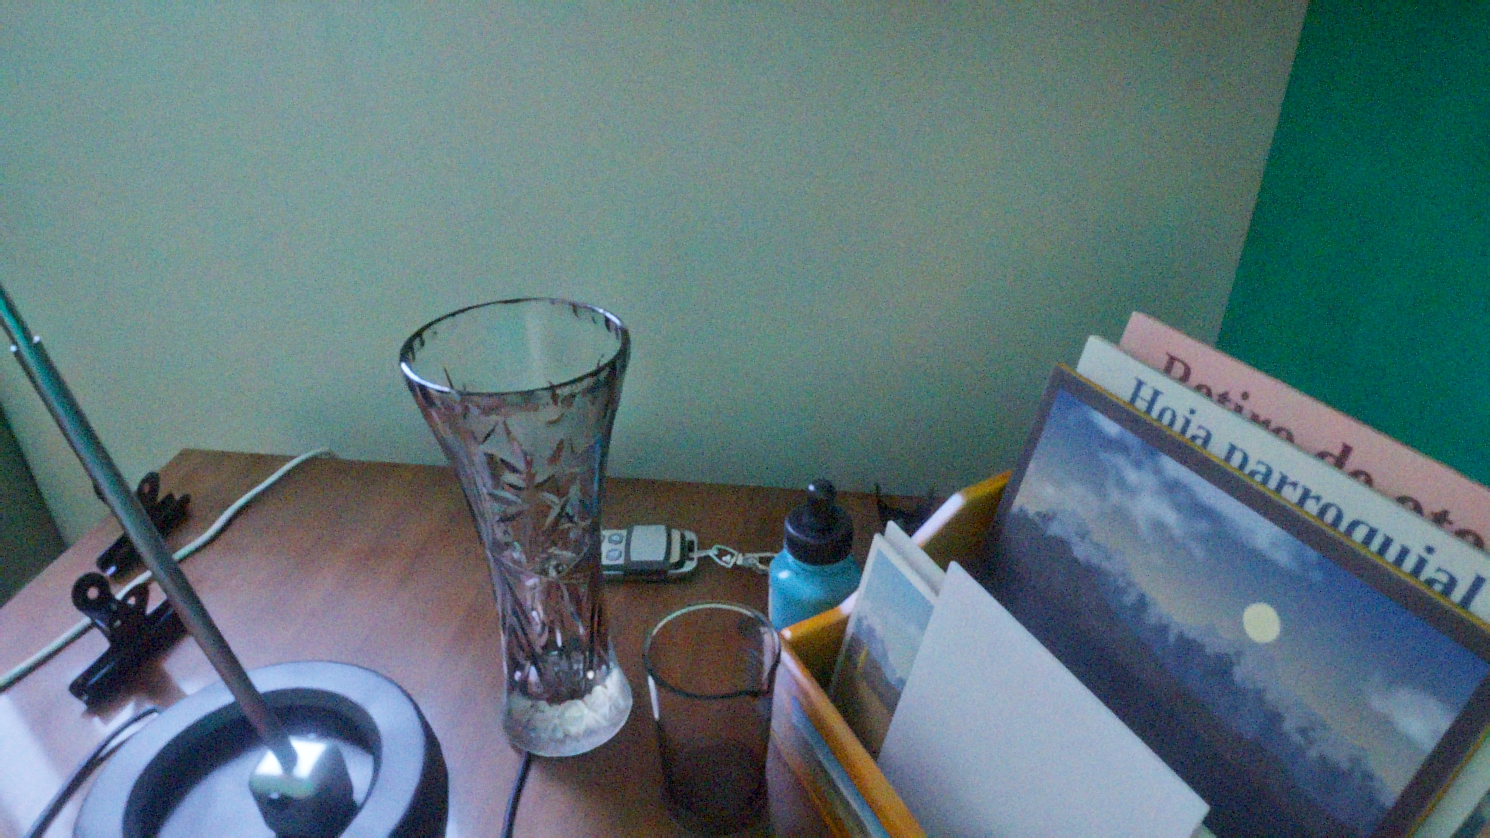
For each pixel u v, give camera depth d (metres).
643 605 0.518
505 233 0.671
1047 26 0.563
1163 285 0.641
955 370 0.691
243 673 0.347
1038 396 0.695
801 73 0.593
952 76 0.584
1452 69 0.403
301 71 0.623
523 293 0.694
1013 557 0.411
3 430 0.804
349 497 0.607
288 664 0.440
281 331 0.733
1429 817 0.263
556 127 0.627
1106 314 0.656
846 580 0.479
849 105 0.600
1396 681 0.268
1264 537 0.307
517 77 0.612
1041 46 0.569
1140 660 0.351
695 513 0.596
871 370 0.698
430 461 0.785
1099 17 0.557
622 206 0.651
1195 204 0.609
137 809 0.370
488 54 0.606
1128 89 0.577
